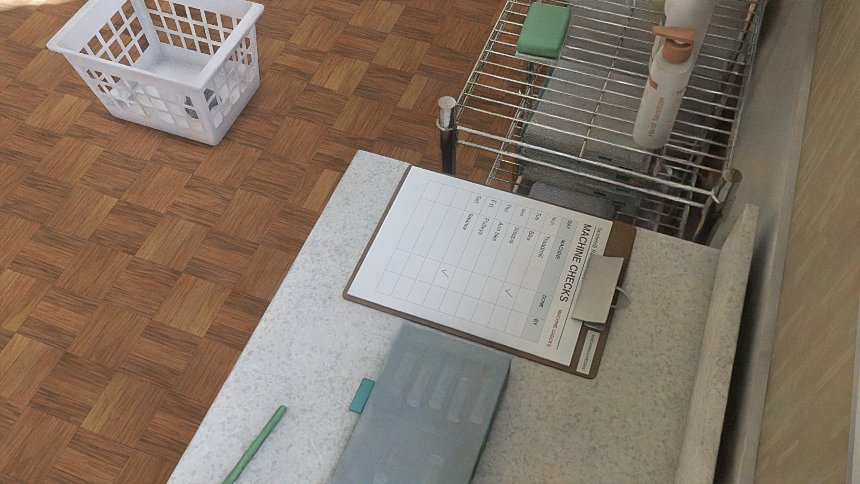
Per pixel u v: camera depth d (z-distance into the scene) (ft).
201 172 7.300
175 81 6.621
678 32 2.911
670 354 2.870
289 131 7.576
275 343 2.937
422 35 8.343
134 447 5.764
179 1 7.519
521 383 2.818
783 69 3.686
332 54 8.203
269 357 2.903
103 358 6.197
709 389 2.449
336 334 2.953
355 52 8.213
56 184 7.257
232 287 6.553
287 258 6.710
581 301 2.971
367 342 2.929
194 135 7.427
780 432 2.052
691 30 2.905
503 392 2.799
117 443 5.786
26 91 7.989
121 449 5.758
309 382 2.841
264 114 7.718
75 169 7.359
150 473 5.648
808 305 2.148
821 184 2.410
